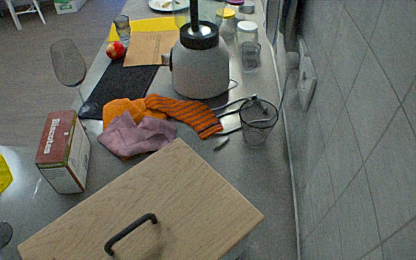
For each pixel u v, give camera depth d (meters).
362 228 0.296
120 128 0.751
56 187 0.633
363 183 0.305
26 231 0.604
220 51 0.724
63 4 3.129
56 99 2.236
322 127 0.462
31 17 3.333
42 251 0.408
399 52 0.225
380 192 0.264
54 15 3.255
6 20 3.427
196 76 0.743
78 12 3.209
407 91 0.217
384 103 0.261
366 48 0.295
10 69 2.606
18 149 0.756
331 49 0.411
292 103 0.675
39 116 2.134
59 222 0.437
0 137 2.036
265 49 0.950
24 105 2.235
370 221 0.279
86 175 0.684
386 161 0.256
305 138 0.561
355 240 0.309
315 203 0.477
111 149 0.716
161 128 0.745
